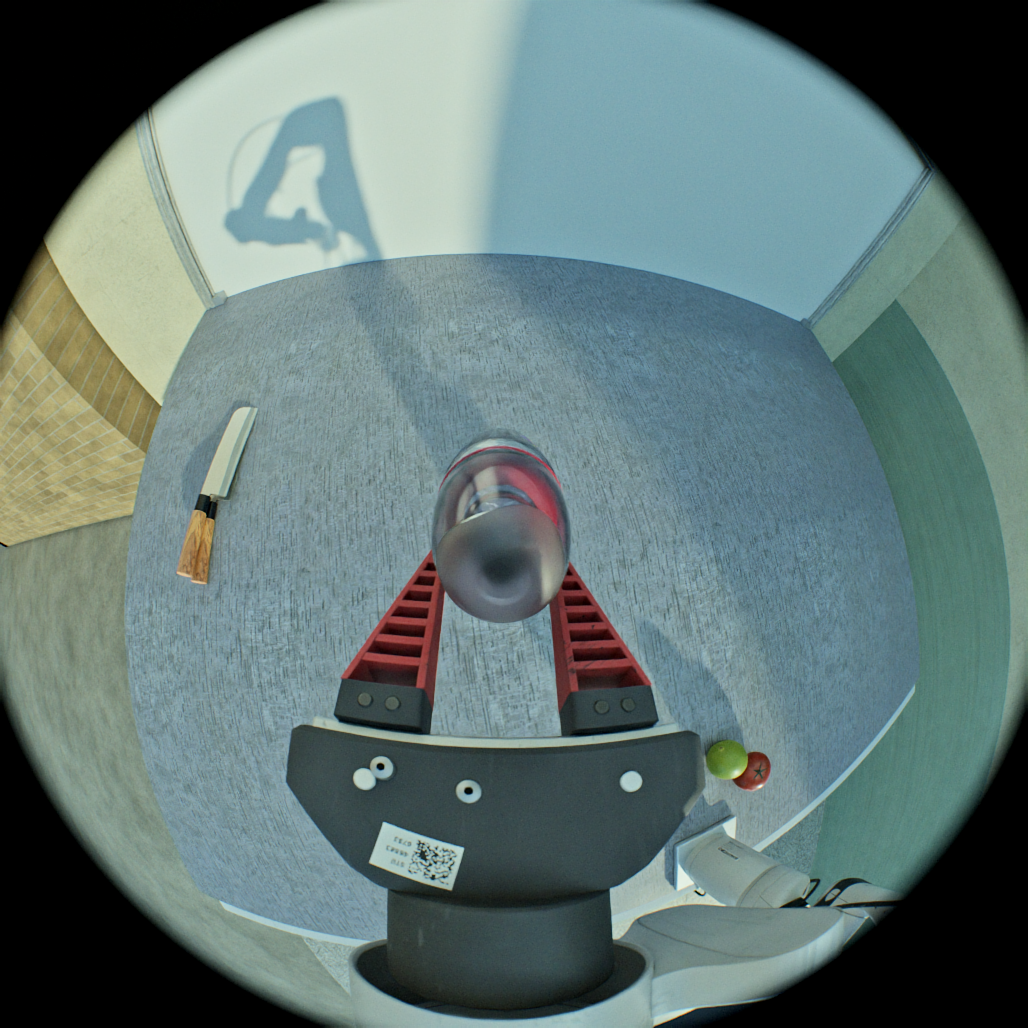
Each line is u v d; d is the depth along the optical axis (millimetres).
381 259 618
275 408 466
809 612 477
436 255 641
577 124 355
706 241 621
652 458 524
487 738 85
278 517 414
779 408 636
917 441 803
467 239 616
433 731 359
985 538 430
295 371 493
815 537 533
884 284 640
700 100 245
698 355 637
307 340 518
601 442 519
